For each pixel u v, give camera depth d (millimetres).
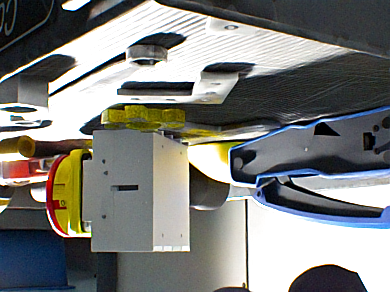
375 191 748
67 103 401
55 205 537
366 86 391
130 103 433
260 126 488
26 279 1140
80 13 183
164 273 1056
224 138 575
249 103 436
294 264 837
